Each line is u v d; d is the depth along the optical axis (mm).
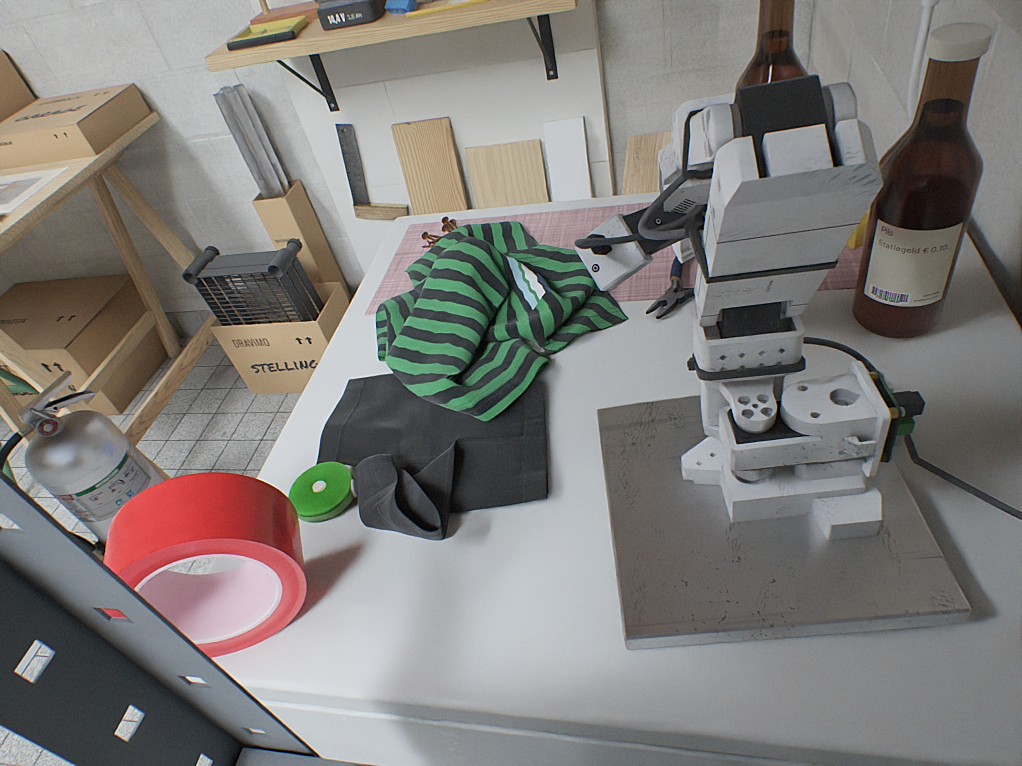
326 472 509
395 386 579
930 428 442
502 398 524
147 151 1825
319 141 1647
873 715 329
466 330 566
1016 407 440
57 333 1959
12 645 197
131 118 1656
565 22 1363
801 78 247
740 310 346
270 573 394
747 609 364
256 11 1455
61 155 1572
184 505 376
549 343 577
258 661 418
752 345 356
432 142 1569
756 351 359
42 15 1608
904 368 482
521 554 436
